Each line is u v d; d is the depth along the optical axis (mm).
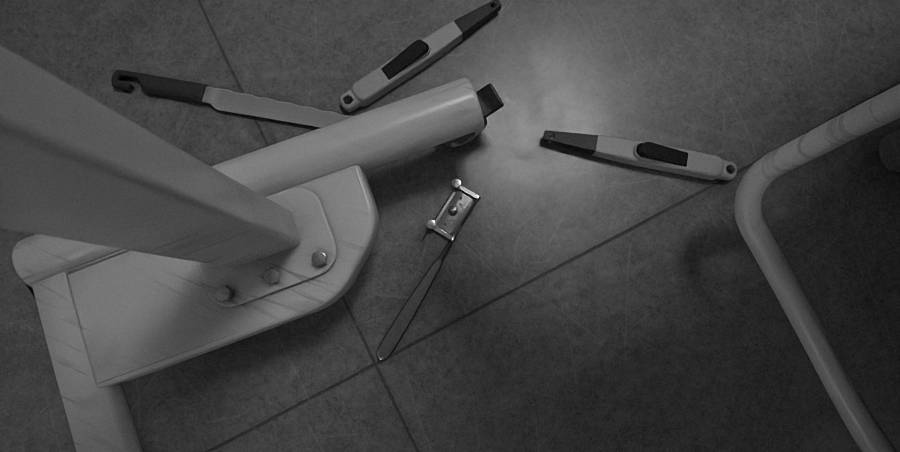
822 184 566
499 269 554
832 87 582
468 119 465
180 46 589
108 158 194
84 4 597
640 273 553
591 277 552
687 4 596
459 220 559
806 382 537
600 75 584
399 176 568
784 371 539
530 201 564
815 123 576
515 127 575
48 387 536
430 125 459
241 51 588
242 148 572
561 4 595
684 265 554
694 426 531
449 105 458
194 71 585
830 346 436
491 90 511
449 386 537
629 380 538
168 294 444
